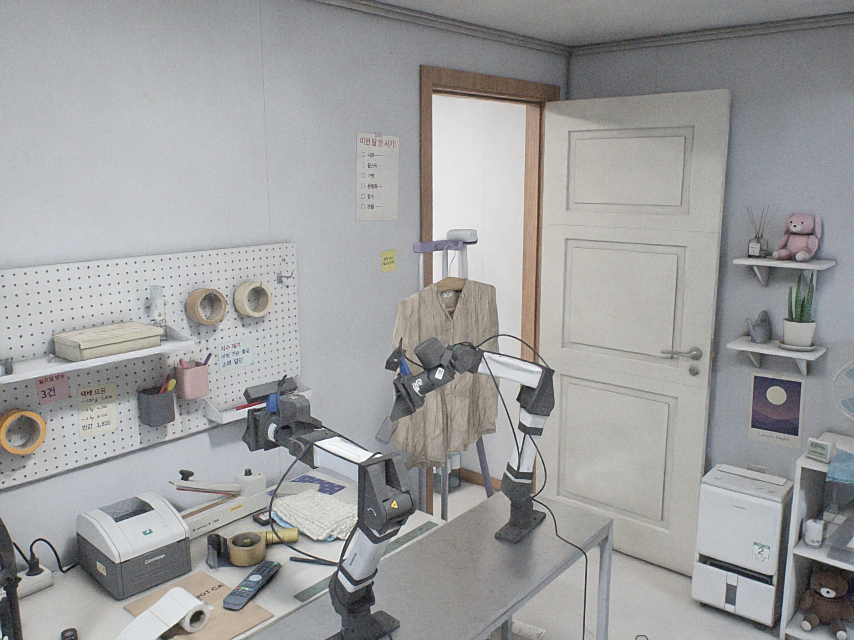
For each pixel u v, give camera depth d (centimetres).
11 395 178.2
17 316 178.9
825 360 294.5
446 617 168.2
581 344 344.1
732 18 279.8
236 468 233.4
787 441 308.5
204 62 207.8
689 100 294.6
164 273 204.4
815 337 295.7
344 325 260.9
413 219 281.1
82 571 191.2
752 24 291.2
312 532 206.7
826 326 292.5
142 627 162.1
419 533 210.6
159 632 159.3
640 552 338.9
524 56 321.8
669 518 327.6
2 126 171.4
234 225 221.8
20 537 185.9
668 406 320.2
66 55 180.0
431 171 283.8
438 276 419.9
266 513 219.9
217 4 208.6
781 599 291.9
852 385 268.8
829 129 281.7
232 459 231.8
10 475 180.4
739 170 305.2
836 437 290.6
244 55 217.2
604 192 324.6
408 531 211.8
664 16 275.8
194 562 195.4
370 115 257.8
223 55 212.0
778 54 289.3
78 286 187.1
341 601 155.4
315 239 246.1
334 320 257.0
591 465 349.5
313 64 236.5
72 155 184.0
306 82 235.3
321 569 191.8
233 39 213.8
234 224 221.8
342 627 158.3
